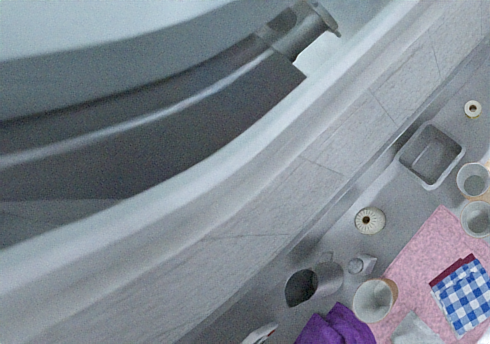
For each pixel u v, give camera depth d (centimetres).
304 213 76.2
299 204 71.8
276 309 84.6
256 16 61.4
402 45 67.4
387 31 63.9
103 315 57.5
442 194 92.8
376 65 66.0
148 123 65.5
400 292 84.7
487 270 86.1
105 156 66.5
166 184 55.0
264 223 65.9
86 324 57.1
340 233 89.9
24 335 54.2
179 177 55.3
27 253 52.9
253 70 69.8
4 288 52.0
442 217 90.4
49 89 56.0
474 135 98.2
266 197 60.9
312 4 81.6
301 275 79.8
